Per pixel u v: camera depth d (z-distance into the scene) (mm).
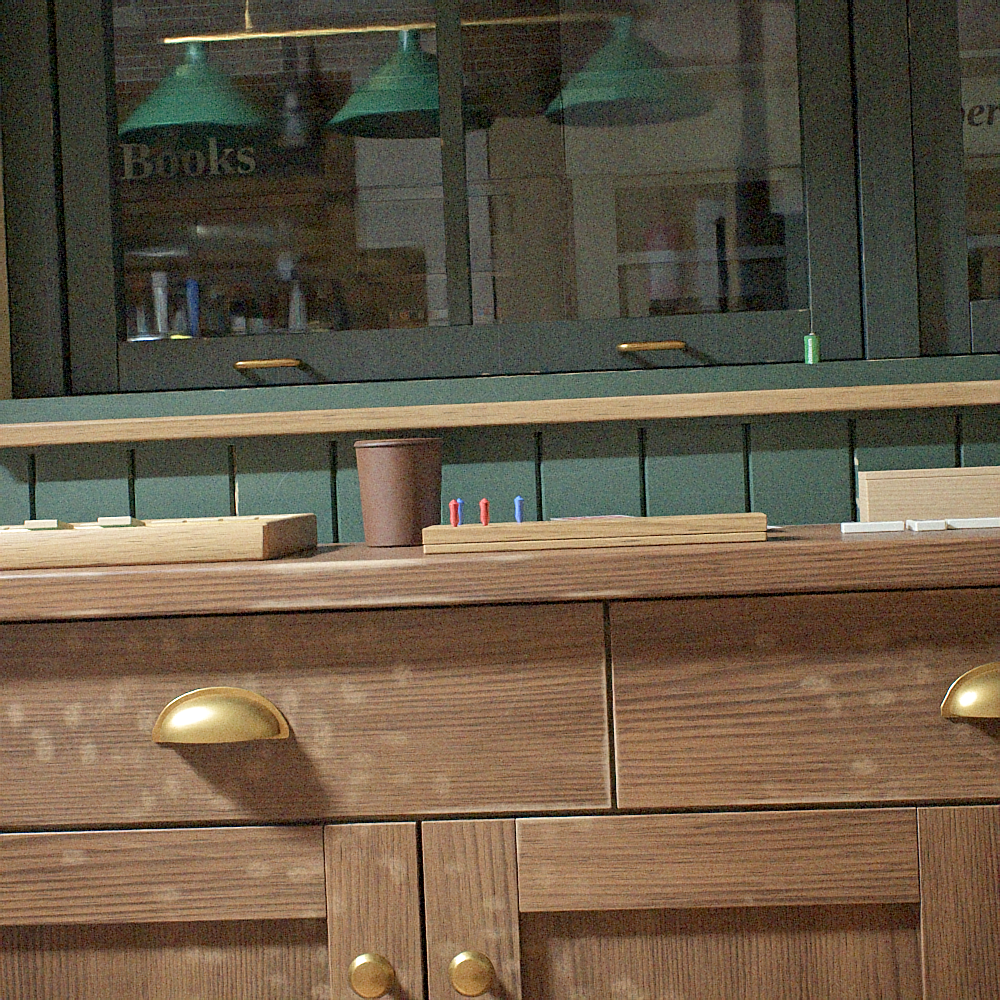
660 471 1783
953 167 1859
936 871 1430
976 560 1405
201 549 1510
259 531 1506
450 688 1455
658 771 1444
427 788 1457
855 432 1770
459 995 1457
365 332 1903
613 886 1448
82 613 1454
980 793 1427
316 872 1464
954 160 1859
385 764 1459
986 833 1427
